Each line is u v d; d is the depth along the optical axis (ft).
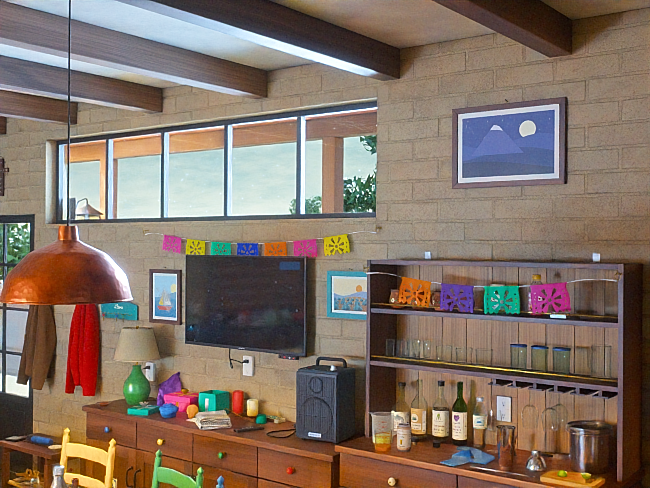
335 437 13.530
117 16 12.184
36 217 20.497
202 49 14.180
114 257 18.639
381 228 14.213
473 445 12.801
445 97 13.479
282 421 15.293
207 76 14.551
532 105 12.482
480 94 13.087
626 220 11.686
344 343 14.684
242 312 15.844
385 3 11.441
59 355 19.883
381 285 13.583
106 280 7.572
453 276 13.295
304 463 13.282
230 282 16.044
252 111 16.081
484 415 12.789
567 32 12.006
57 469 10.074
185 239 17.210
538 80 12.498
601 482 10.681
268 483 13.749
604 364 11.807
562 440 12.170
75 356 18.695
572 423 11.705
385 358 13.575
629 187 11.657
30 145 20.690
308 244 15.198
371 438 13.223
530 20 10.951
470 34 13.061
